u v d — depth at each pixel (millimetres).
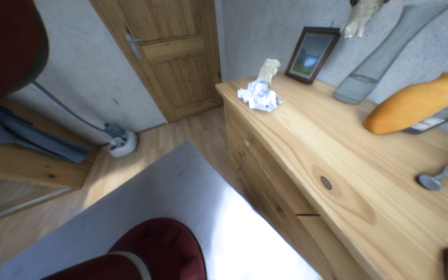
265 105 308
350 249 129
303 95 376
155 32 867
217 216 203
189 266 144
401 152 204
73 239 178
